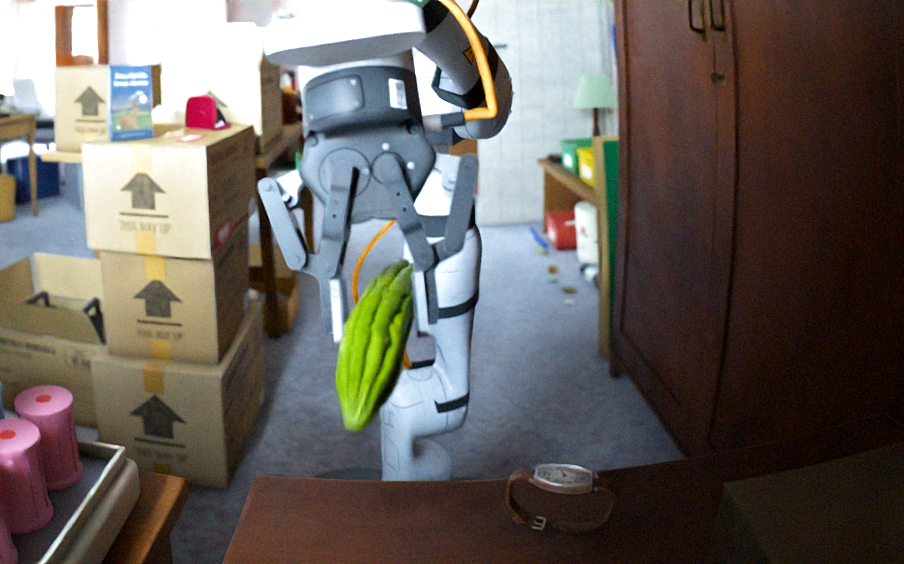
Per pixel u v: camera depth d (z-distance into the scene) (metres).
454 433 1.406
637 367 1.372
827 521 0.235
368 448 1.378
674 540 0.271
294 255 0.346
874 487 0.243
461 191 0.340
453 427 0.659
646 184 1.452
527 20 3.421
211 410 1.248
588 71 3.340
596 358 1.691
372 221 3.668
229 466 1.250
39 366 1.481
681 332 1.162
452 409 0.655
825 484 0.268
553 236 2.868
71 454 0.338
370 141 0.367
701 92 1.147
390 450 0.667
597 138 1.883
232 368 1.345
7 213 3.694
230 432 1.285
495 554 0.298
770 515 0.261
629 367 1.427
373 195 0.353
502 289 2.401
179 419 1.259
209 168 1.341
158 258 1.345
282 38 0.342
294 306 2.270
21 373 1.490
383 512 0.357
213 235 1.336
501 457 1.268
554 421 1.387
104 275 1.363
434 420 0.651
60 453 0.330
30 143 3.895
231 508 1.154
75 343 1.467
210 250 1.309
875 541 0.200
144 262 1.351
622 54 1.629
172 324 1.328
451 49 0.554
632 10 1.561
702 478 0.322
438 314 0.317
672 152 1.301
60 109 1.963
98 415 1.297
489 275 2.584
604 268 1.753
